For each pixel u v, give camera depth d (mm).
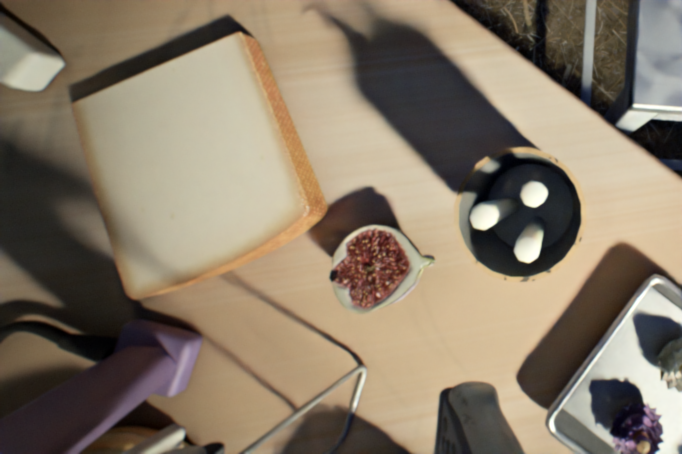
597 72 998
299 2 230
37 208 214
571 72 992
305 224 216
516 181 232
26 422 142
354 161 228
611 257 237
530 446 228
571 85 991
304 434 219
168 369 199
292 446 218
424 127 232
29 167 215
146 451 153
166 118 208
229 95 210
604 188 239
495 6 985
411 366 225
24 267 212
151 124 208
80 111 207
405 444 223
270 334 220
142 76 209
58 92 218
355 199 227
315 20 230
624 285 237
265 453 217
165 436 161
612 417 229
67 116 217
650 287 235
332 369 222
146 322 210
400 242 204
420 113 232
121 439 192
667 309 235
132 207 203
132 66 221
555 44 992
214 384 217
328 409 221
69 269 214
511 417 228
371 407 223
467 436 65
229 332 218
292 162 210
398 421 223
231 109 210
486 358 229
